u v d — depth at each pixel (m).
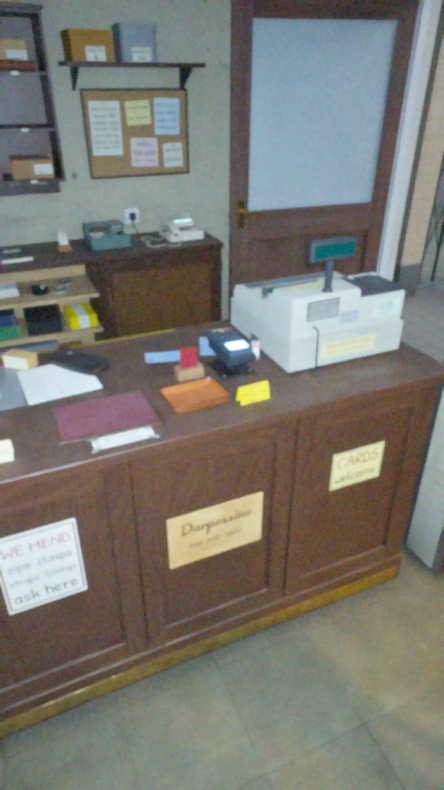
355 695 1.717
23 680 1.555
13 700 1.565
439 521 2.045
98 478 1.319
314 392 1.527
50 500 1.293
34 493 1.266
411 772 1.536
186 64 2.686
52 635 1.525
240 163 2.999
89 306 3.106
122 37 2.550
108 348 1.781
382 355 1.729
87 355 1.678
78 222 3.034
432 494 2.049
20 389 1.541
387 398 1.607
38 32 2.411
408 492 1.878
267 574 1.793
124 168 2.988
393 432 1.714
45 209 2.936
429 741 1.605
